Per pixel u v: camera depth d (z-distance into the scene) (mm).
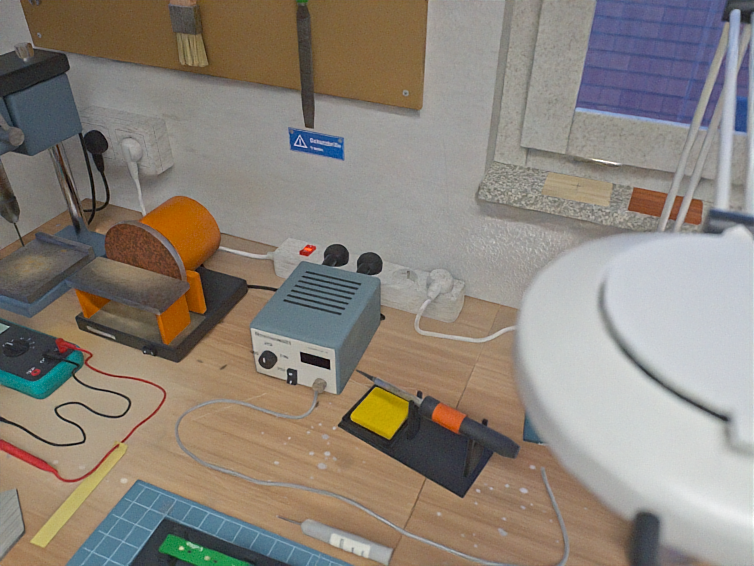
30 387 752
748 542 196
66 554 611
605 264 291
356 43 784
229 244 1055
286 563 595
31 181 1224
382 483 680
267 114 915
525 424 741
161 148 1008
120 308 868
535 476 689
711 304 258
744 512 199
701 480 206
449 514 650
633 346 238
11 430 733
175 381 799
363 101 841
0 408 760
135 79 977
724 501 201
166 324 797
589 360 245
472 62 754
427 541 622
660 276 274
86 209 1107
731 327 246
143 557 598
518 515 650
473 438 645
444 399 779
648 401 225
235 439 726
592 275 285
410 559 610
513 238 866
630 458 216
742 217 336
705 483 205
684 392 223
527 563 608
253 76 871
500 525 641
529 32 752
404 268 933
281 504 658
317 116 883
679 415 219
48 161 1170
